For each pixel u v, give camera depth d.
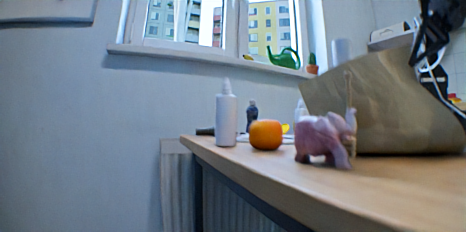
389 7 1.391
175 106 0.755
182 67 0.769
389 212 0.074
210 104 0.817
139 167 0.687
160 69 0.731
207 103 0.811
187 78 0.777
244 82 0.887
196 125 0.789
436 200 0.072
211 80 0.821
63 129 0.564
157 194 0.712
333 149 0.183
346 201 0.097
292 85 1.011
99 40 0.626
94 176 0.610
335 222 0.096
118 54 0.660
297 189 0.130
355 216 0.085
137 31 0.813
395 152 0.212
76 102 0.589
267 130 0.306
